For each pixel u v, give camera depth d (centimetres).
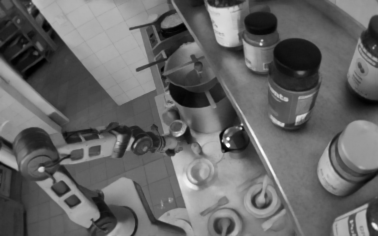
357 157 19.6
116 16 171.3
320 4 45.9
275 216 72.0
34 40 368.7
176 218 165.1
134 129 66.1
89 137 53.8
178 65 88.9
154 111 235.0
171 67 86.3
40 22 403.9
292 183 30.1
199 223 79.2
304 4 50.4
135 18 178.3
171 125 93.2
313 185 28.9
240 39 43.8
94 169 217.5
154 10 177.6
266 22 33.5
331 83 36.5
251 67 41.0
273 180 32.5
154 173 196.7
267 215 72.6
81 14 159.1
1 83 181.2
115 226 73.5
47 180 45.9
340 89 35.3
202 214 80.0
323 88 36.5
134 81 233.8
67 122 266.7
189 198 85.6
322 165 26.1
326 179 25.5
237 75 43.5
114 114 250.3
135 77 230.2
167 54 136.3
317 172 28.5
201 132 99.4
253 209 73.2
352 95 33.9
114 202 92.6
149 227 82.7
